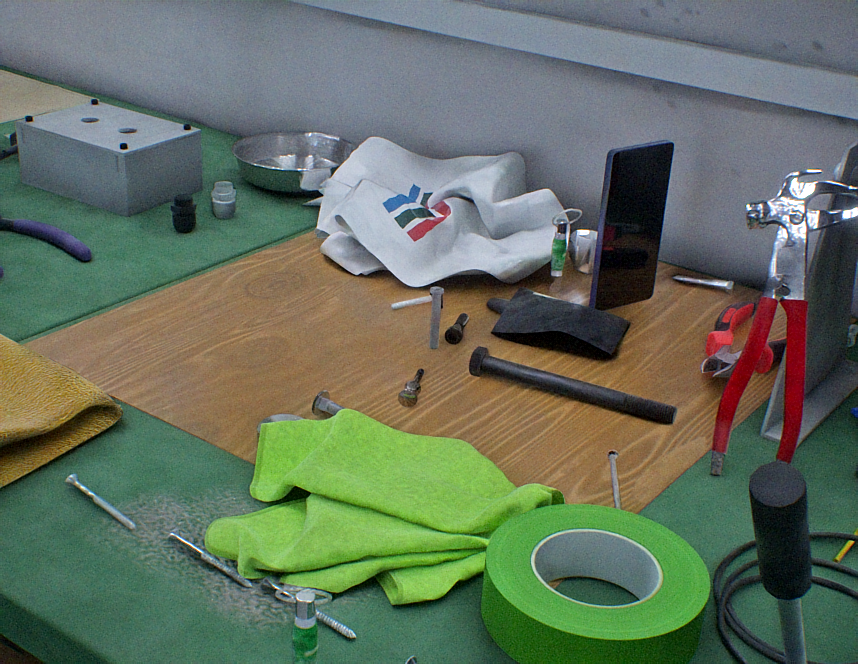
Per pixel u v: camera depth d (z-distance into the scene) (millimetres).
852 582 853
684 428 1028
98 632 772
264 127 1685
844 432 1037
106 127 1446
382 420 1017
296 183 1458
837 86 1189
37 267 1263
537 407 1048
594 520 835
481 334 1169
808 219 978
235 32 1660
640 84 1330
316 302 1216
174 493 911
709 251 1345
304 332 1156
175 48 1738
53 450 945
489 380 1088
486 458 942
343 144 1554
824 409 1062
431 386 1073
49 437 958
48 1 1866
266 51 1637
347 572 812
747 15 1237
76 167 1418
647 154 1175
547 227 1356
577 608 751
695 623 756
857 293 1262
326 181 1371
